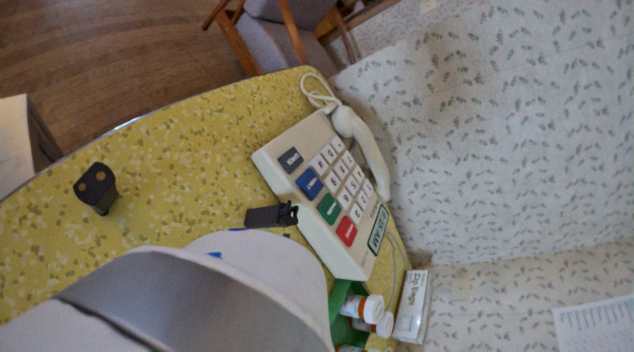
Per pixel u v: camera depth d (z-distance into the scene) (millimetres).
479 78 304
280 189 232
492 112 322
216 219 188
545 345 221
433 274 595
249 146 236
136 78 687
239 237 76
